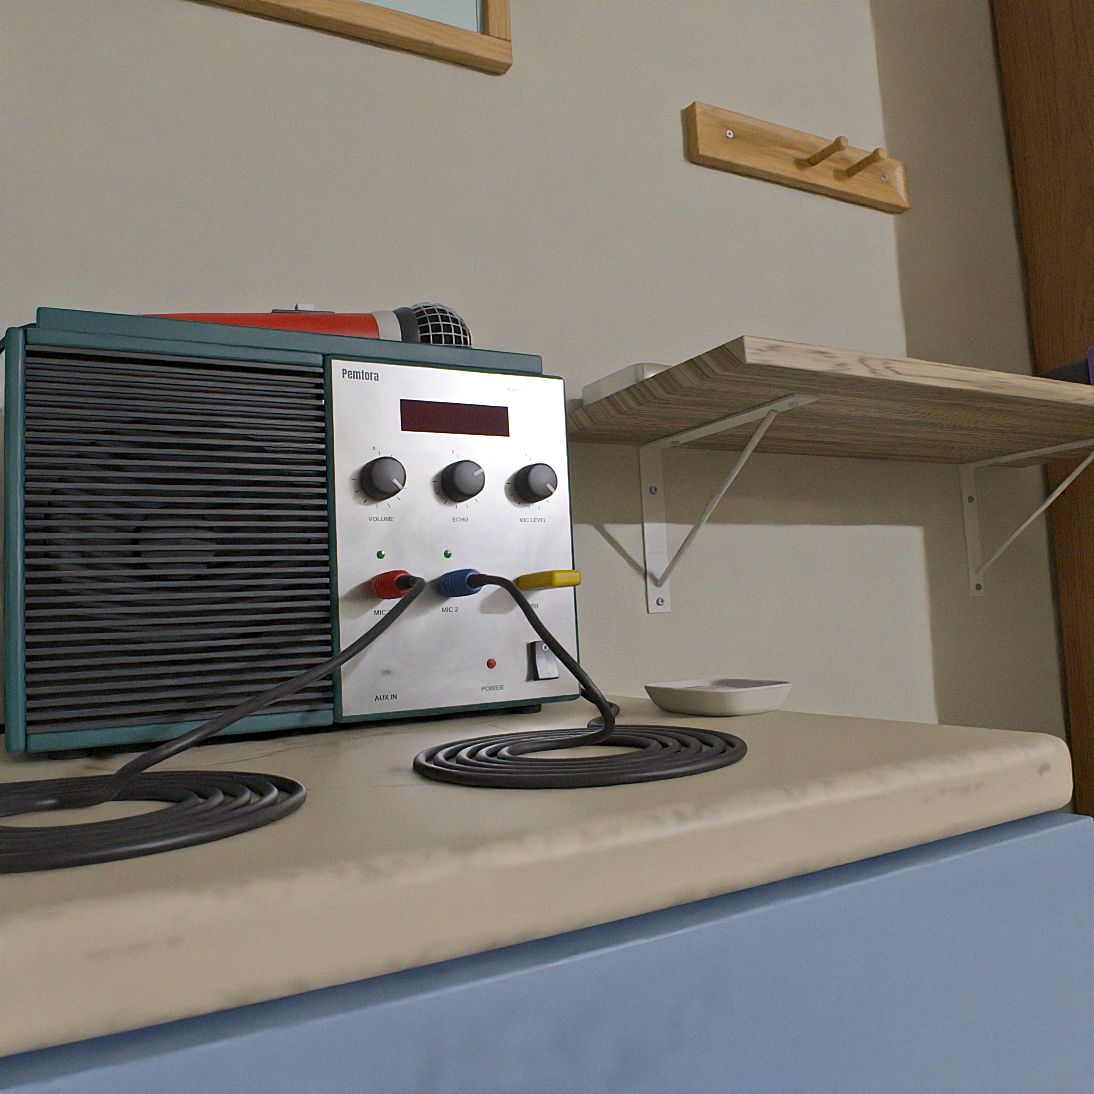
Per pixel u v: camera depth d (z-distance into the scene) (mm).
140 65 641
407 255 727
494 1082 205
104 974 174
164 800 284
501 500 488
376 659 447
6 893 185
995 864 293
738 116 893
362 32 716
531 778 277
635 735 363
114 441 412
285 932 191
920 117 1056
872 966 263
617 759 302
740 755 308
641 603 801
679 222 864
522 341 769
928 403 693
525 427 499
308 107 699
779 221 927
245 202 669
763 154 903
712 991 236
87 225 615
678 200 866
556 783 275
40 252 600
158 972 178
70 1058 173
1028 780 311
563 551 503
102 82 628
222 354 426
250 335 439
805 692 881
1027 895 299
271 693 303
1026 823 318
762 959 244
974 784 297
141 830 226
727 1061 236
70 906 177
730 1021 237
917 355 1008
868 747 323
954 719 980
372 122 723
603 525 790
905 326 1004
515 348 765
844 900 260
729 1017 237
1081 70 1034
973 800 296
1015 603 1049
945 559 997
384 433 461
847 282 966
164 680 402
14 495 380
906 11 1065
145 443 423
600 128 830
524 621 488
